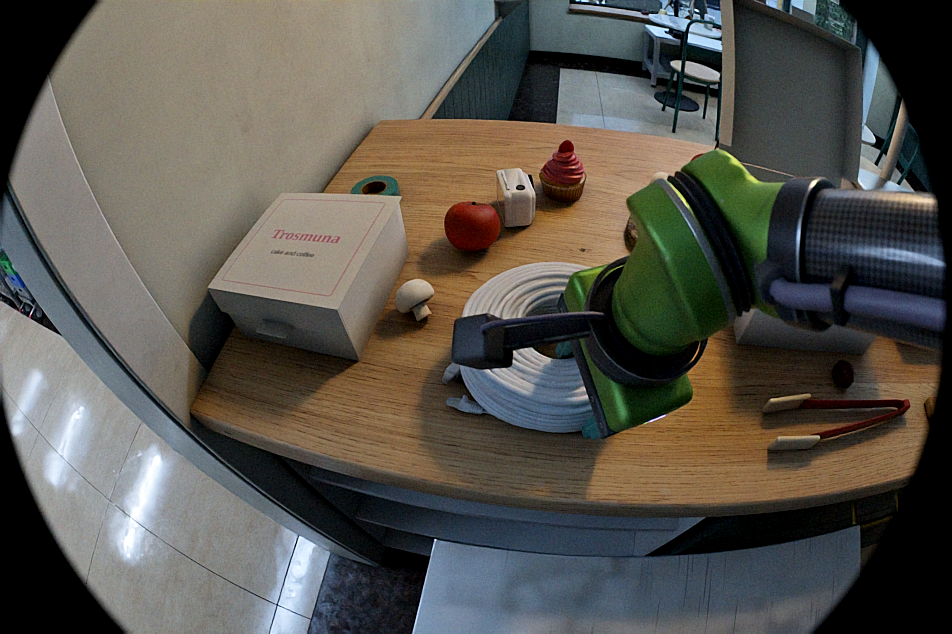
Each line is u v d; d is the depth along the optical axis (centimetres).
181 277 39.3
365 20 69.0
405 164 68.1
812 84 38.8
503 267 50.7
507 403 34.1
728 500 29.9
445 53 121.5
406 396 40.2
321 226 45.0
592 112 285.0
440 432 37.5
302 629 90.9
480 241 49.7
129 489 117.2
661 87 326.9
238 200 47.3
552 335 21.5
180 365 38.3
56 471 115.8
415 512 83.7
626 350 20.5
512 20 245.9
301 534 86.8
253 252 43.2
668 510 31.5
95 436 131.9
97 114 23.5
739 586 31.2
